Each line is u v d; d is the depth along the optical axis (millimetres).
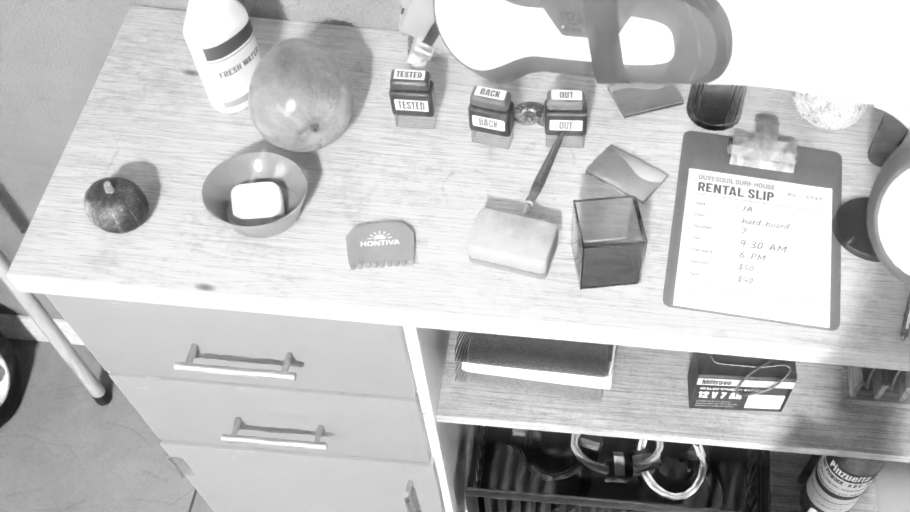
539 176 1141
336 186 1142
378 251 1087
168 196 1118
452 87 1235
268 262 1081
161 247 1081
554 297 1083
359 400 1258
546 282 1092
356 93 1219
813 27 531
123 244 1080
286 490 1548
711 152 1204
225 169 1100
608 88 1247
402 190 1145
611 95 1245
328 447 1395
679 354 1412
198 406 1305
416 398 1255
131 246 1079
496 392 1360
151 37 1244
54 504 1888
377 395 1253
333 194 1135
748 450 1848
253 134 1173
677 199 1162
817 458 1722
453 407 1344
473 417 1338
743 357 1301
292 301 1059
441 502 1560
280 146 1119
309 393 1250
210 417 1333
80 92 1423
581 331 1072
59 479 1915
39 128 1497
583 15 586
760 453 1736
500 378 1336
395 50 1262
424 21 811
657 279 1104
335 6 1256
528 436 1818
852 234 1143
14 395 1950
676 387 1383
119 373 1244
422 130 1195
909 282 523
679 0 546
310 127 1103
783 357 1092
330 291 1067
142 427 1982
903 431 1372
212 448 1421
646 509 1621
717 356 1299
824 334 1082
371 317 1075
